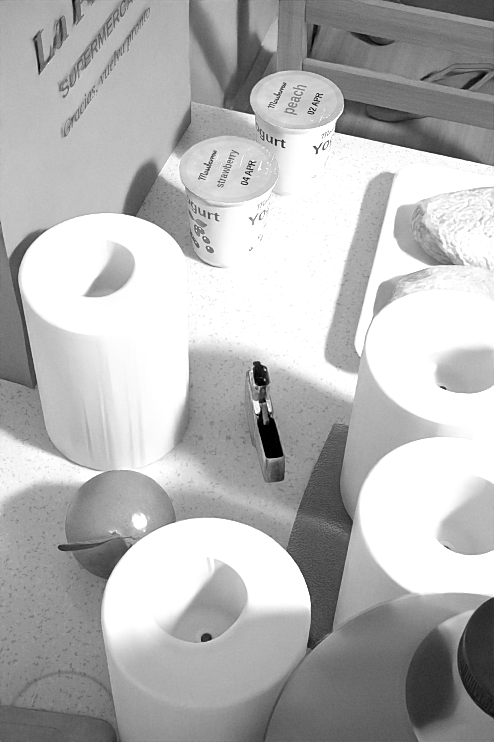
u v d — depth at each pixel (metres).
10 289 0.674
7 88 0.591
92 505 0.624
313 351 0.776
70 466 0.711
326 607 0.652
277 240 0.844
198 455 0.719
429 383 0.586
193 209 0.788
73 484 0.703
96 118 0.724
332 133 0.841
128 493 0.626
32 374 0.740
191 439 0.727
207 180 0.773
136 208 0.853
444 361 0.631
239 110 2.072
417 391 0.582
